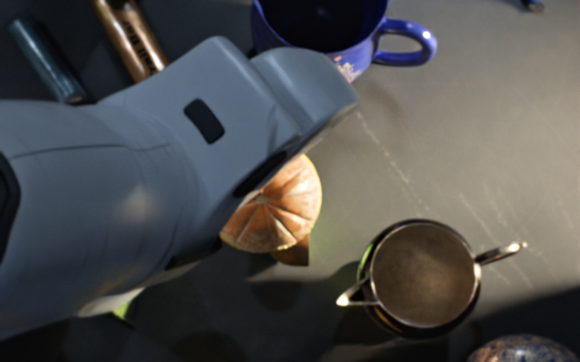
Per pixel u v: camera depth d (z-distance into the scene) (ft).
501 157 2.700
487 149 2.703
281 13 2.713
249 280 2.593
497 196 2.675
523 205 2.673
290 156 1.699
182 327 2.558
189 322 2.562
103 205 1.252
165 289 2.578
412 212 2.654
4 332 1.280
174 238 1.470
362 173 2.672
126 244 1.319
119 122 1.455
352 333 2.574
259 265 2.603
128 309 2.411
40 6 2.736
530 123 2.726
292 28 2.742
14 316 1.207
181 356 2.542
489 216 2.661
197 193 1.513
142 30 2.681
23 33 2.643
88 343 2.539
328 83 1.766
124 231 1.304
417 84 2.737
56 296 1.235
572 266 2.641
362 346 2.568
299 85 1.703
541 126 2.725
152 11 2.749
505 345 2.478
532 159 2.703
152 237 1.422
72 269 1.221
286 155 1.567
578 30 2.793
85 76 2.698
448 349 2.577
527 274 2.631
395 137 2.699
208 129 1.522
